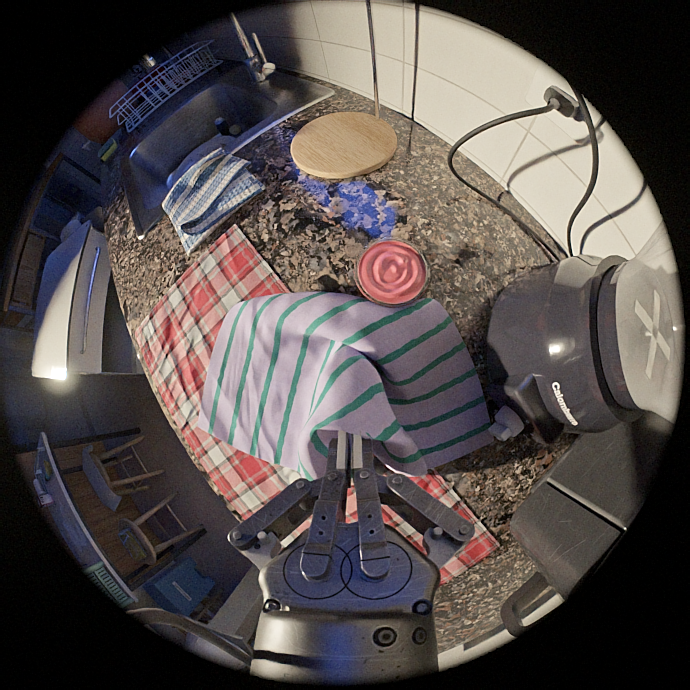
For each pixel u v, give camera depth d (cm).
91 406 140.7
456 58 14.6
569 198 18.7
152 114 44.9
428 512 10.5
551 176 18.9
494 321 22.3
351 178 30.4
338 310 23.8
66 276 42.4
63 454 91.7
